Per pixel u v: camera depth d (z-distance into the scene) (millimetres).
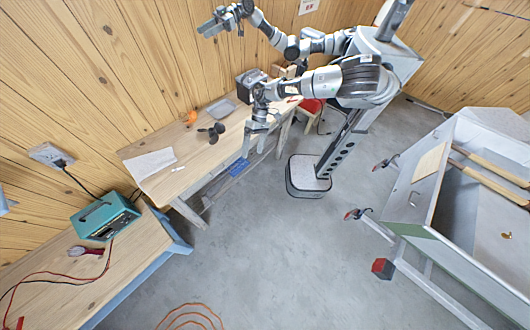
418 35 2554
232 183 1511
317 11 1465
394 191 1236
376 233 1617
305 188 1527
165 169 846
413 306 1325
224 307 1222
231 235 1492
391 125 2535
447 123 1258
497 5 1992
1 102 521
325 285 1350
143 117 879
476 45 2258
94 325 1019
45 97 583
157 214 1330
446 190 1243
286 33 1331
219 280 1307
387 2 1569
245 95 1120
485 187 1021
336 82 411
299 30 1433
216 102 1127
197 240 1446
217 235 1482
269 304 1254
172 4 692
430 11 2345
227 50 1018
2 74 494
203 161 892
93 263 850
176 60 833
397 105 2841
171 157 884
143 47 704
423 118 2704
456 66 2485
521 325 855
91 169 838
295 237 1531
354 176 1960
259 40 1163
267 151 1748
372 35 698
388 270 1067
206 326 1159
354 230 1614
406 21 2551
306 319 1226
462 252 689
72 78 604
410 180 1146
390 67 644
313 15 1456
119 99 751
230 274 1334
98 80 660
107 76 673
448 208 1111
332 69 414
